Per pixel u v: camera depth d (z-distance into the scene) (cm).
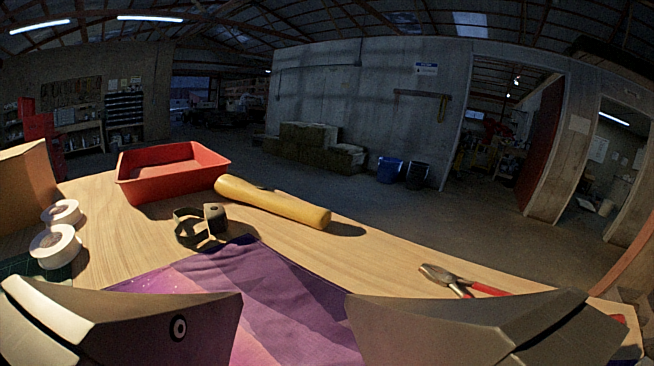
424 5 369.0
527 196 218.0
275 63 369.3
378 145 307.1
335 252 29.0
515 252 142.9
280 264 25.2
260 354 12.4
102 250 18.8
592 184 334.5
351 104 310.1
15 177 10.8
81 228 20.9
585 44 99.8
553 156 175.8
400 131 281.9
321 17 558.6
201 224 31.0
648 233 41.2
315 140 309.7
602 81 105.0
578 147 153.6
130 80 314.8
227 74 977.7
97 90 258.6
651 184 84.9
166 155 57.8
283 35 398.5
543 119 221.3
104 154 298.1
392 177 279.0
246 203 40.0
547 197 191.1
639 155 194.5
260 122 900.6
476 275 24.5
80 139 268.6
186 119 783.0
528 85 577.3
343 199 225.7
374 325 5.6
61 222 18.3
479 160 426.5
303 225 35.0
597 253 122.0
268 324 16.1
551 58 137.0
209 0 364.0
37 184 17.0
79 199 28.3
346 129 328.9
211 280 20.3
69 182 33.7
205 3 361.9
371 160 321.1
